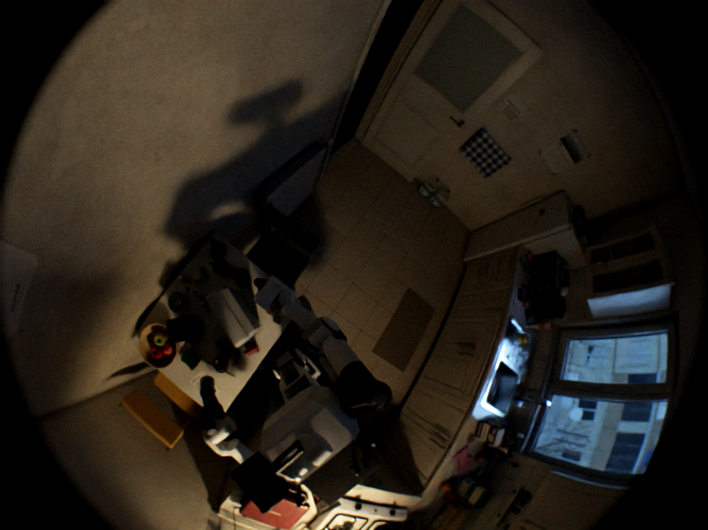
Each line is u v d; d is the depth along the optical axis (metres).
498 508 0.706
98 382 0.524
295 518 0.555
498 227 2.192
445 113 1.578
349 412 0.498
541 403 1.029
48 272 0.205
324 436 0.439
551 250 1.536
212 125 0.538
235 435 1.044
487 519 0.684
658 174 0.538
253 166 0.947
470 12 0.754
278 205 1.394
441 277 2.377
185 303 0.862
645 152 0.569
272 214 1.096
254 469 0.382
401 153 2.244
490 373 1.224
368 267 2.086
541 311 1.575
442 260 2.442
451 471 0.955
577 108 0.874
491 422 1.095
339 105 1.213
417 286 2.231
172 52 0.240
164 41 0.200
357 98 2.692
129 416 0.621
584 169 1.171
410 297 2.162
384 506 0.775
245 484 0.339
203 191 0.734
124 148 0.307
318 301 1.846
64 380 0.285
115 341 0.607
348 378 0.539
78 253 0.302
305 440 0.364
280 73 0.598
